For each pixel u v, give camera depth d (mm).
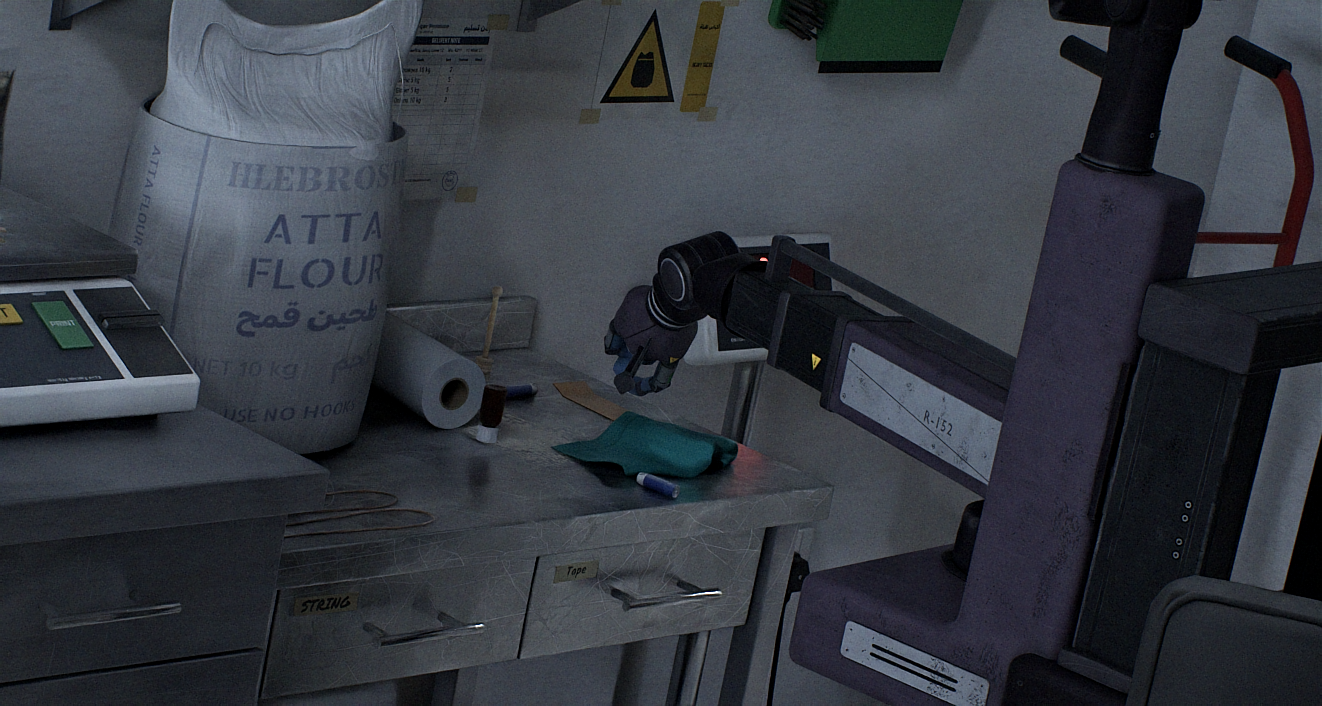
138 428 3562
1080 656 3351
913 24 4837
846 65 4785
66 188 4060
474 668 4651
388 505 3905
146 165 3862
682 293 4068
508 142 4489
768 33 4738
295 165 3850
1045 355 3354
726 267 4012
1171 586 2381
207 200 3830
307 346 3929
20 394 3444
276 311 3887
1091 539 3356
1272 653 2359
